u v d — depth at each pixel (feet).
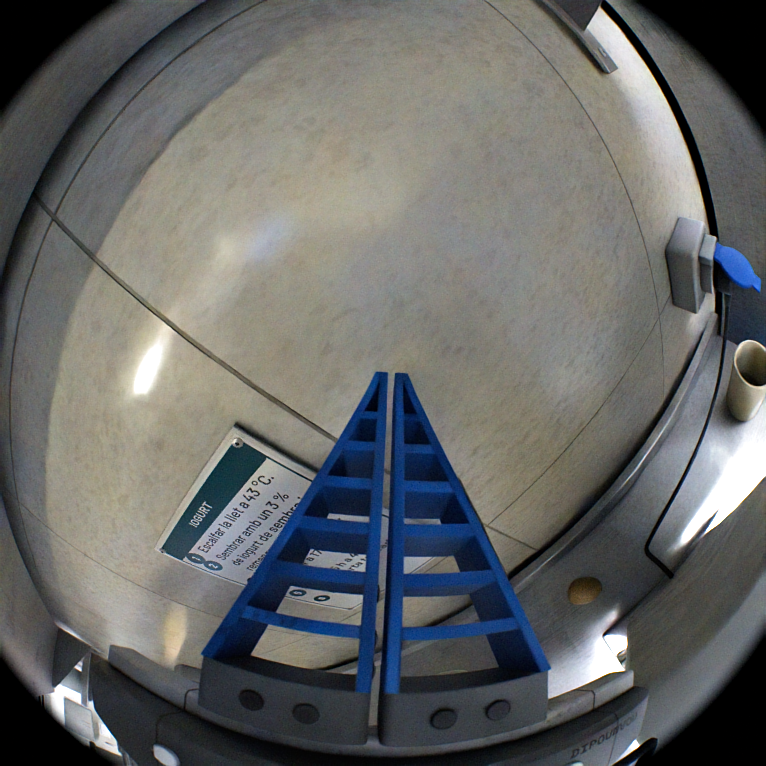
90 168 0.205
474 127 0.340
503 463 0.685
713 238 0.384
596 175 0.413
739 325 0.679
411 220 0.396
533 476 0.758
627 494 0.970
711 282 0.441
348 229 0.382
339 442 0.230
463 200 0.397
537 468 0.746
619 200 0.451
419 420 0.251
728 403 0.638
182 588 0.636
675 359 0.826
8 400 0.273
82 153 0.180
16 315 0.233
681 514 0.679
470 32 0.229
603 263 0.514
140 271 0.319
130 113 0.187
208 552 0.559
